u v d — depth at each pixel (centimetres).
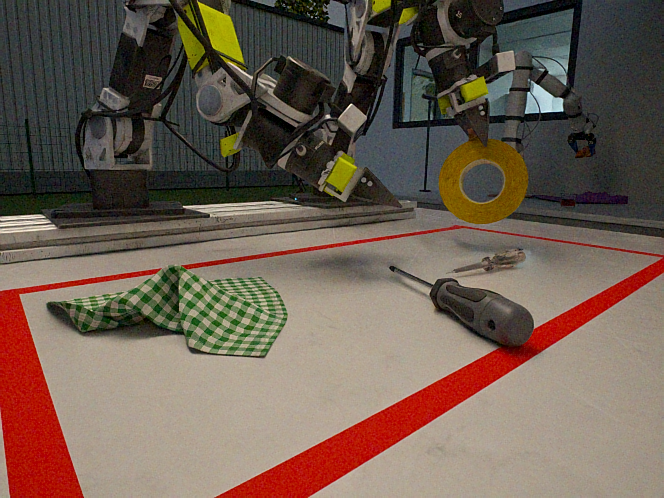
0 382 24.1
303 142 49.7
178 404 22.6
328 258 57.6
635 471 18.0
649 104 247.9
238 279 46.0
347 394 23.9
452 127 350.5
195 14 50.5
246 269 50.9
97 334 31.3
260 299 39.7
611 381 25.7
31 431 19.8
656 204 243.2
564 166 288.5
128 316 33.0
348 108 47.6
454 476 17.7
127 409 22.0
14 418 20.8
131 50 56.2
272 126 49.6
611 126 264.3
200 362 27.3
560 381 25.7
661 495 16.6
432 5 56.1
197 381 25.0
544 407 22.9
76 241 56.5
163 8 54.6
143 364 26.9
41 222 58.5
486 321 30.5
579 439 20.1
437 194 282.5
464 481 17.4
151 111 63.8
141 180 63.8
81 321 30.9
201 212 67.5
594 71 267.6
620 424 21.3
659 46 240.6
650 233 168.5
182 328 31.7
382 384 25.1
